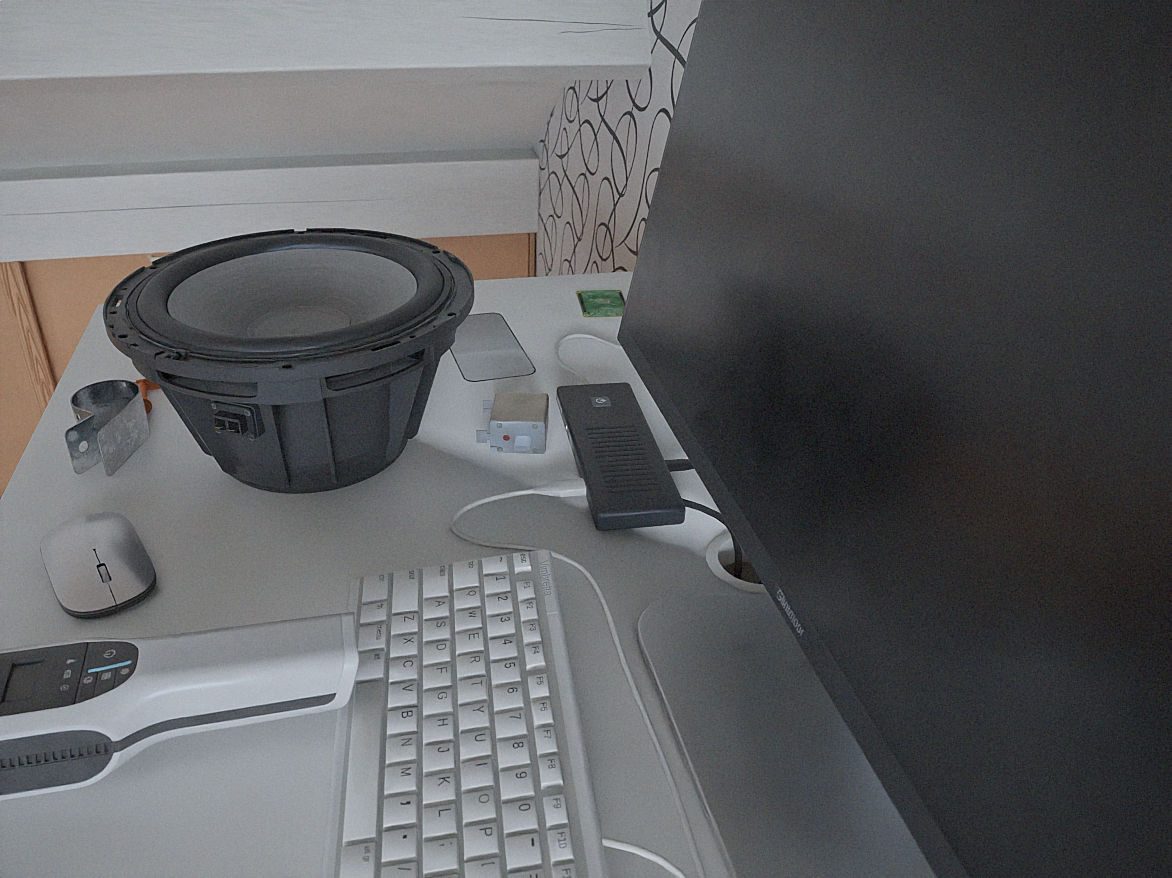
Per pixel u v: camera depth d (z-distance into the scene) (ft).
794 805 1.573
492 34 3.853
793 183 1.617
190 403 2.190
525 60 3.881
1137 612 0.908
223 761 1.650
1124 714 0.912
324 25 3.717
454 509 2.315
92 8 3.541
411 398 2.303
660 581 2.105
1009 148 1.122
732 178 1.849
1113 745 0.921
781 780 1.616
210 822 1.544
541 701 1.670
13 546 2.139
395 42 3.774
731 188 1.850
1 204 5.987
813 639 1.460
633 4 3.976
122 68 3.563
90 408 2.547
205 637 1.636
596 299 3.425
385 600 1.942
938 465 1.208
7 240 6.106
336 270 2.539
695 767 1.635
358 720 1.666
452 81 3.983
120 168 6.210
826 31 1.545
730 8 1.910
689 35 3.523
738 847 1.502
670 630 1.928
